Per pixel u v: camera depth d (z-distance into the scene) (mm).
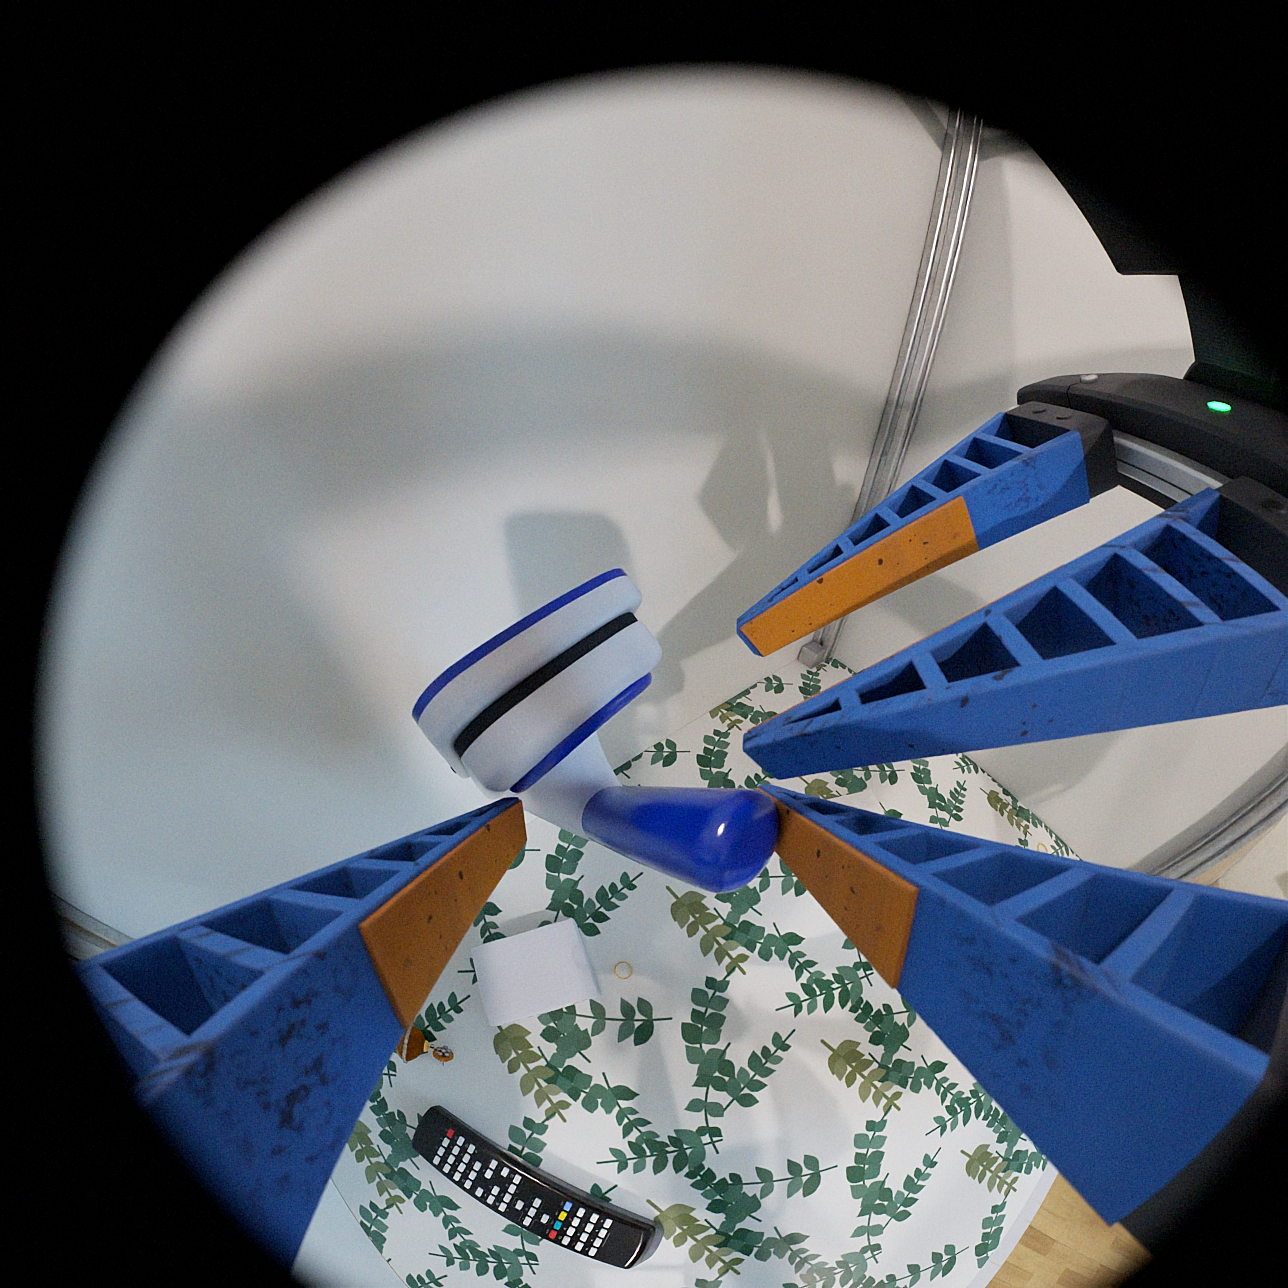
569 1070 210
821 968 284
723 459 228
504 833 76
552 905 294
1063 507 60
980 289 150
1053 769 369
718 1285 99
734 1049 237
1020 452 56
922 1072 222
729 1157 179
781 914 313
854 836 57
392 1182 106
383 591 136
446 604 167
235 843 115
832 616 91
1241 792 162
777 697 491
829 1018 256
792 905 320
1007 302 143
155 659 50
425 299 60
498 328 89
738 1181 165
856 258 135
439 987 228
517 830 85
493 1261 85
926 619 424
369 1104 144
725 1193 158
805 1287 95
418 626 162
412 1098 162
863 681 58
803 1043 242
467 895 54
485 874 63
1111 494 191
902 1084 216
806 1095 214
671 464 206
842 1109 205
